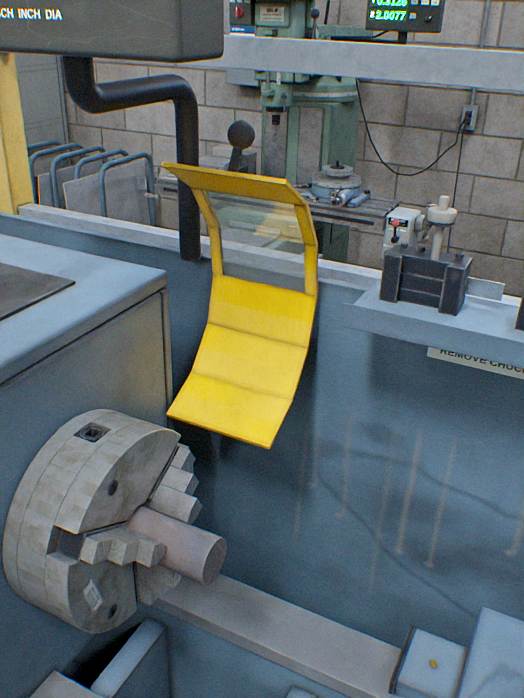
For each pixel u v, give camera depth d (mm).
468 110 3215
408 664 676
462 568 821
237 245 1026
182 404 771
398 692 666
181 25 463
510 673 653
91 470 558
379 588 901
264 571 996
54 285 654
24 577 563
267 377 762
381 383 763
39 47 521
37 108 4154
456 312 639
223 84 3797
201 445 944
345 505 866
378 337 740
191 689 836
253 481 926
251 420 740
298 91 2812
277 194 633
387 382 759
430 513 808
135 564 632
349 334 755
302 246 2900
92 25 490
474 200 3426
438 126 3354
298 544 937
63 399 600
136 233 1083
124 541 556
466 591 833
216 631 751
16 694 638
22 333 568
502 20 3029
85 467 561
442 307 643
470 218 3473
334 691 705
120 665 749
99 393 648
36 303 624
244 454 912
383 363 751
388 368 750
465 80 763
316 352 786
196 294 833
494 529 775
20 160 1163
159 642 792
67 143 4463
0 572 576
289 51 843
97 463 562
